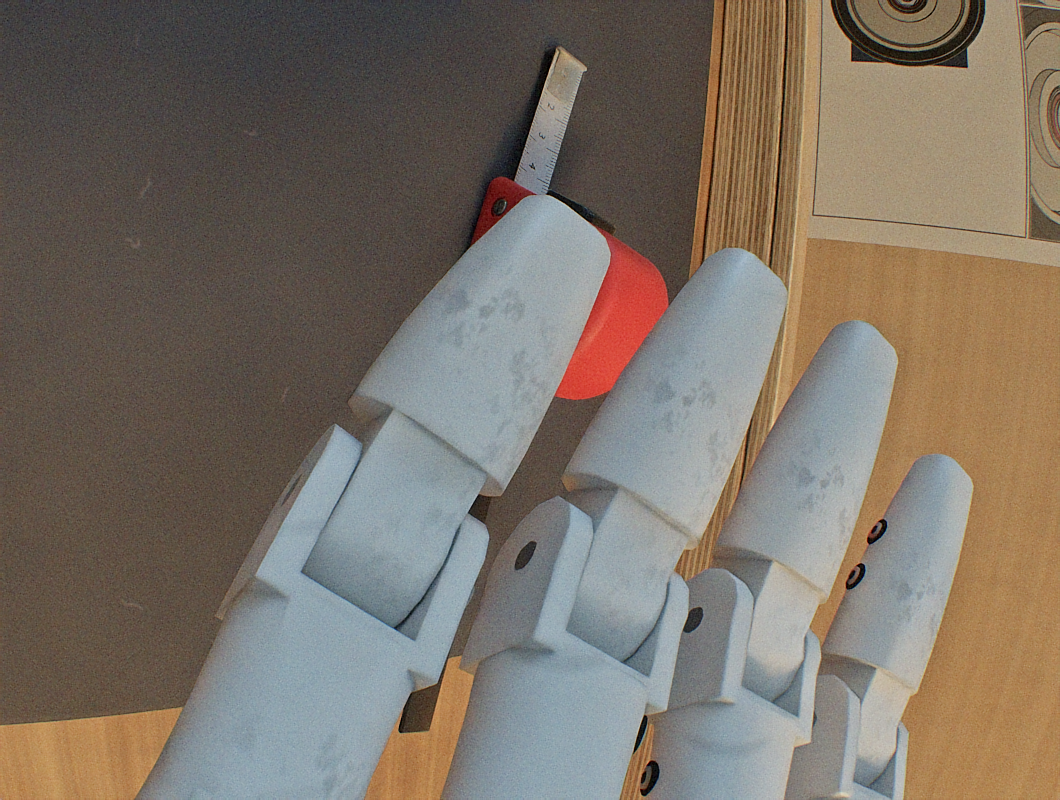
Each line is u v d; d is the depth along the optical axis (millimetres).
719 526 284
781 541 74
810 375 85
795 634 74
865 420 82
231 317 160
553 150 218
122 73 130
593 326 171
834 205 278
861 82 270
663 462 66
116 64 128
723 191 288
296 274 170
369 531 52
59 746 137
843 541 77
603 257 65
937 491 86
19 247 121
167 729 159
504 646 58
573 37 223
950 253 254
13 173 117
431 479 56
